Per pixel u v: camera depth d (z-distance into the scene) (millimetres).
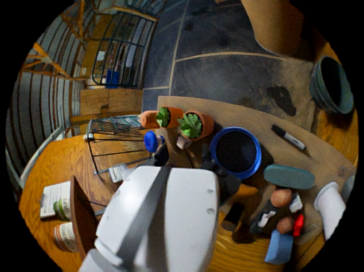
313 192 93
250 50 649
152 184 79
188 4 734
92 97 1474
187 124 279
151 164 128
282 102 614
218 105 323
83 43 1779
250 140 266
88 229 122
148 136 496
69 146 579
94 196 311
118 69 3888
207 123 288
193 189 75
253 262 99
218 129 342
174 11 1025
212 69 1062
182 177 90
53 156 367
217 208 59
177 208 59
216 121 341
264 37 355
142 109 2516
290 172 150
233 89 962
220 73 1009
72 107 3406
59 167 329
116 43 2762
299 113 495
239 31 600
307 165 129
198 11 744
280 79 551
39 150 510
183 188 76
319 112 256
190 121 289
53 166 297
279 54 423
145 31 1974
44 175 187
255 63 681
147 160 137
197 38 1027
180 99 437
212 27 794
